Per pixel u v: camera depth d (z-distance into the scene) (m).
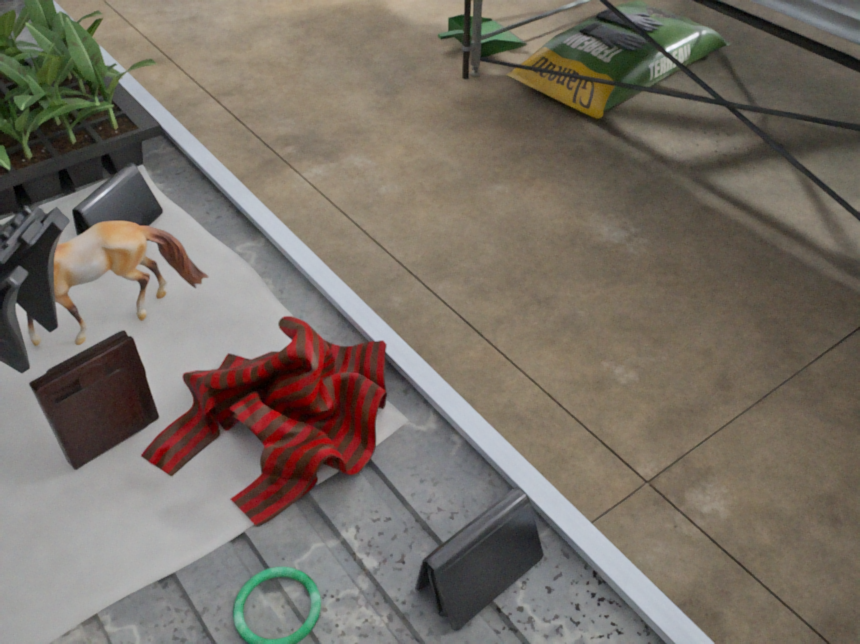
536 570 0.753
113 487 0.818
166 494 0.812
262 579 0.741
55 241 0.754
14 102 1.145
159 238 0.936
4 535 0.781
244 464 0.837
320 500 0.807
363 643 0.706
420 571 0.703
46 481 0.823
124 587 0.743
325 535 0.788
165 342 0.959
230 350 0.950
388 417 0.879
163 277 1.003
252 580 0.738
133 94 1.313
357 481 0.822
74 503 0.805
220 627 0.716
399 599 0.734
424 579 0.724
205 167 1.168
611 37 2.953
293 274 1.043
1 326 0.724
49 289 0.779
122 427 0.842
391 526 0.786
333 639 0.708
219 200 1.154
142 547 0.771
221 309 0.998
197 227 1.111
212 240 1.091
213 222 1.119
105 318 0.988
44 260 0.761
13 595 0.738
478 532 0.699
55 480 0.824
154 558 0.763
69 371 0.766
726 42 3.196
